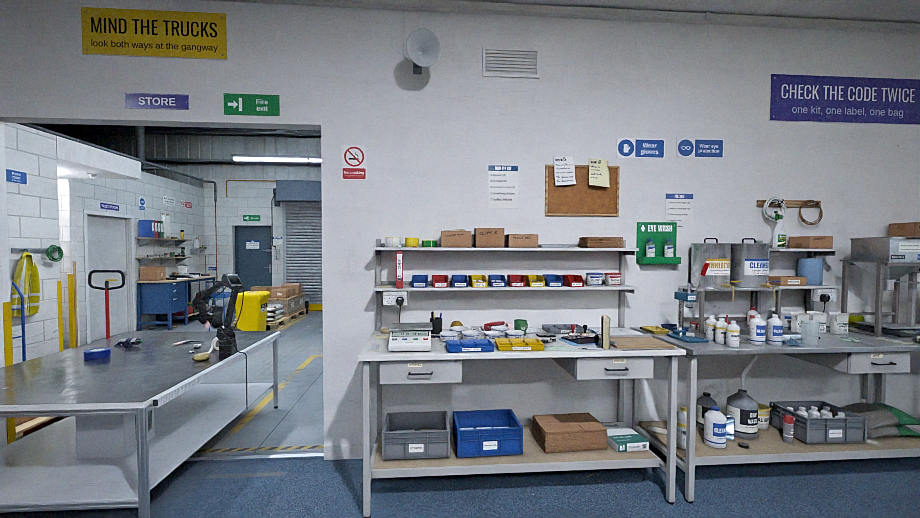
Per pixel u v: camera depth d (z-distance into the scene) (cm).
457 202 281.4
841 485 249.6
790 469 267.8
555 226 287.3
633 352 221.5
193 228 903.8
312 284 964.7
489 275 271.8
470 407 286.9
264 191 955.0
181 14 262.9
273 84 269.5
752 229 298.6
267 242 974.9
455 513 222.2
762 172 297.8
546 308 288.7
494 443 243.1
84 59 260.2
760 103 295.9
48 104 259.4
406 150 277.6
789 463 275.4
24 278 410.6
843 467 270.4
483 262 284.2
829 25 292.6
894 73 303.1
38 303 424.8
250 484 249.3
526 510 224.9
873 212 305.6
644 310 294.3
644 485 249.1
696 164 293.7
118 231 692.5
